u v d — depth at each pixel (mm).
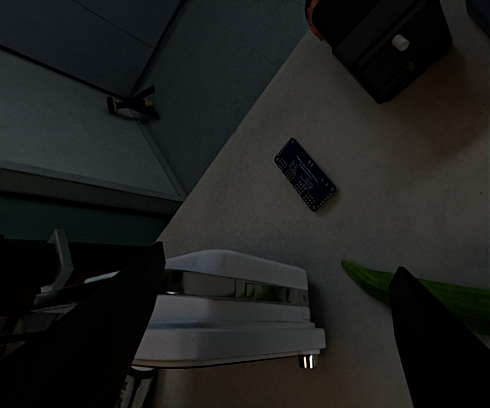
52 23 1942
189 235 321
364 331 198
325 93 243
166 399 306
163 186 1848
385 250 198
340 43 181
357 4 181
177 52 2256
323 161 235
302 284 206
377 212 204
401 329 89
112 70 2295
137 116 2421
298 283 203
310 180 235
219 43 1959
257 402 240
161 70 2360
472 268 168
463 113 182
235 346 141
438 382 74
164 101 2265
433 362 76
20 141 1379
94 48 2142
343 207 220
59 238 506
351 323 204
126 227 1556
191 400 284
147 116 2387
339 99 235
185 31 2231
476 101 179
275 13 1688
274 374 234
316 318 220
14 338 1878
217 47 1966
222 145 1796
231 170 296
